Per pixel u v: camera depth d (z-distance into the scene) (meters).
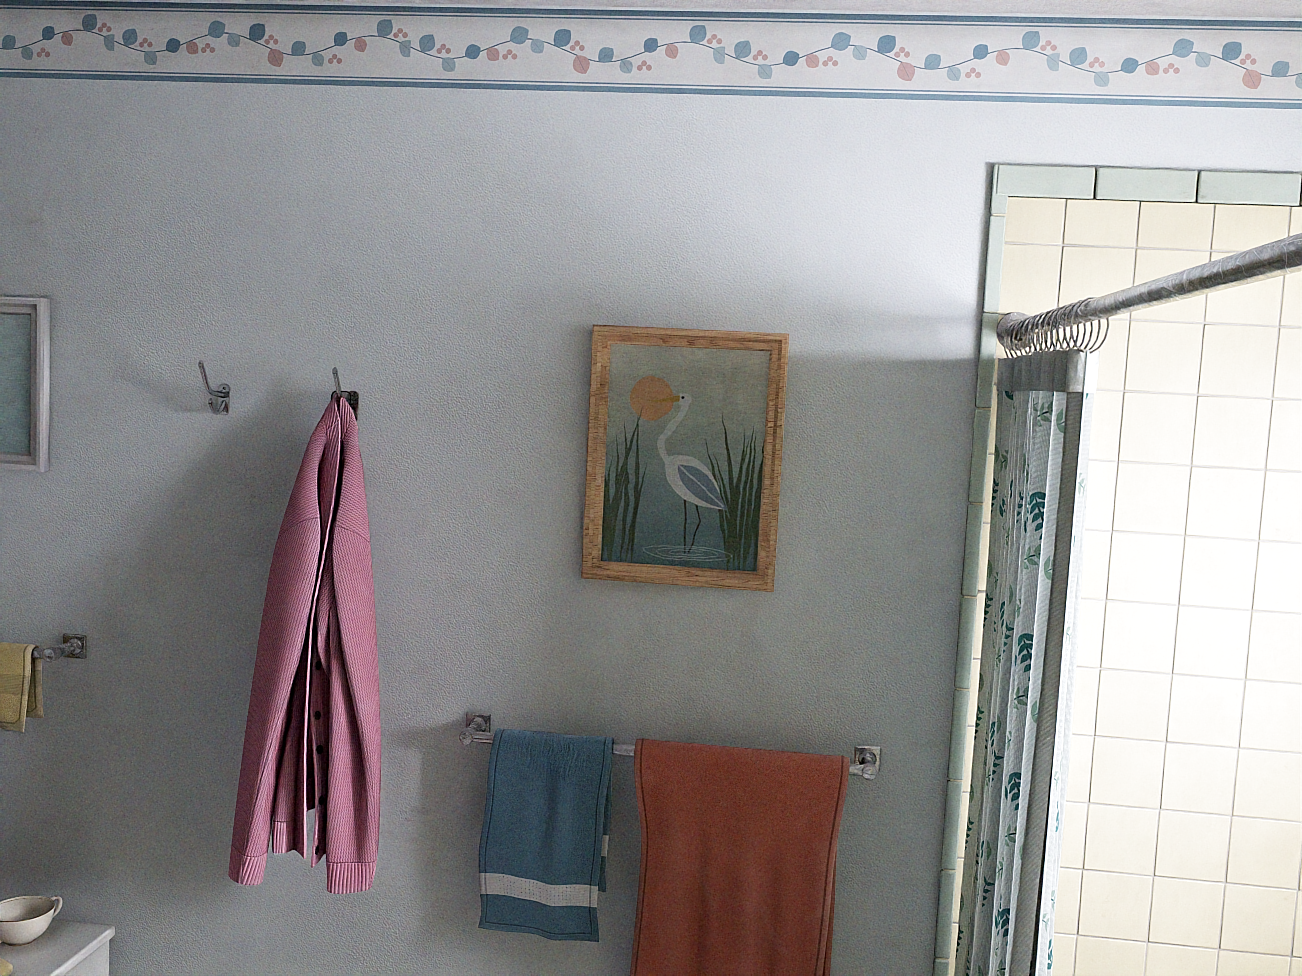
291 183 2.046
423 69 2.002
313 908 2.149
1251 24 1.845
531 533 2.046
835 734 2.012
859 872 2.026
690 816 1.954
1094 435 1.914
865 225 1.938
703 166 1.961
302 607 1.907
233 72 2.041
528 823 1.996
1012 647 1.655
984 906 1.692
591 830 1.990
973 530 1.946
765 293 1.966
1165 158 1.876
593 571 2.015
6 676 2.093
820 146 1.937
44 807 2.196
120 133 2.074
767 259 1.961
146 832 2.176
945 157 1.915
